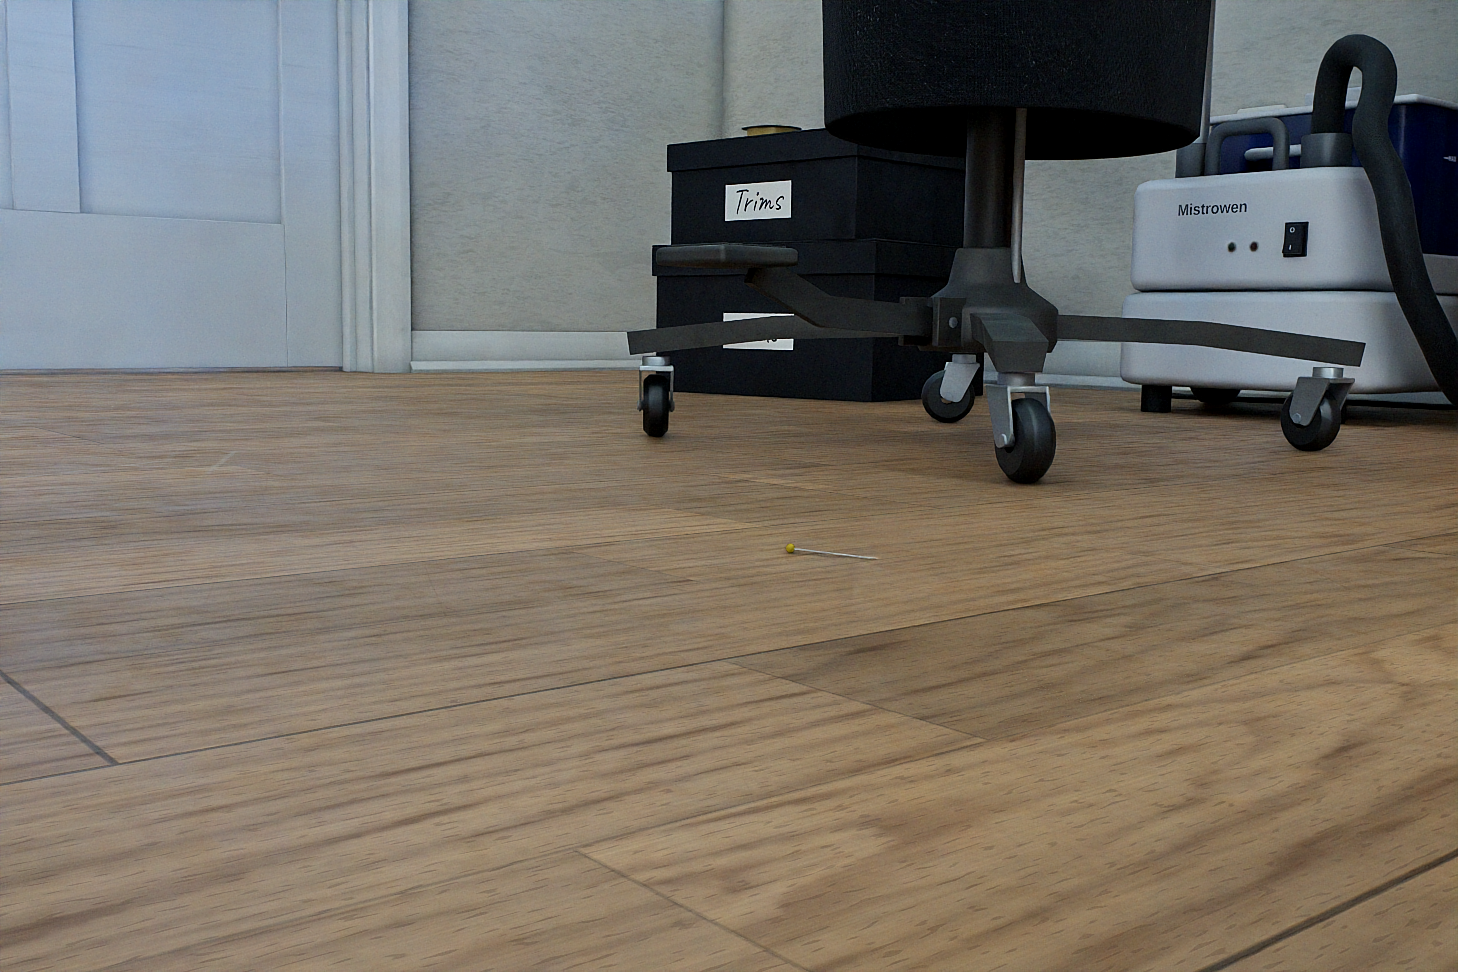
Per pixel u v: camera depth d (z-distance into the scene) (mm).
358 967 207
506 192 2540
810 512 711
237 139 2328
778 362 1795
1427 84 1777
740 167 1817
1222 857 255
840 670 388
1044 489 826
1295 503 776
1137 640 431
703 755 311
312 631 427
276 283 2377
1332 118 1438
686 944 216
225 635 420
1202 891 239
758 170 1796
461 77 2464
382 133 2372
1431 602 498
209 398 1607
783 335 1119
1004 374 860
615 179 2680
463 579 516
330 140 2411
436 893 234
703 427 1272
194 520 654
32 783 286
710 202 1857
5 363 2133
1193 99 1034
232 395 1674
